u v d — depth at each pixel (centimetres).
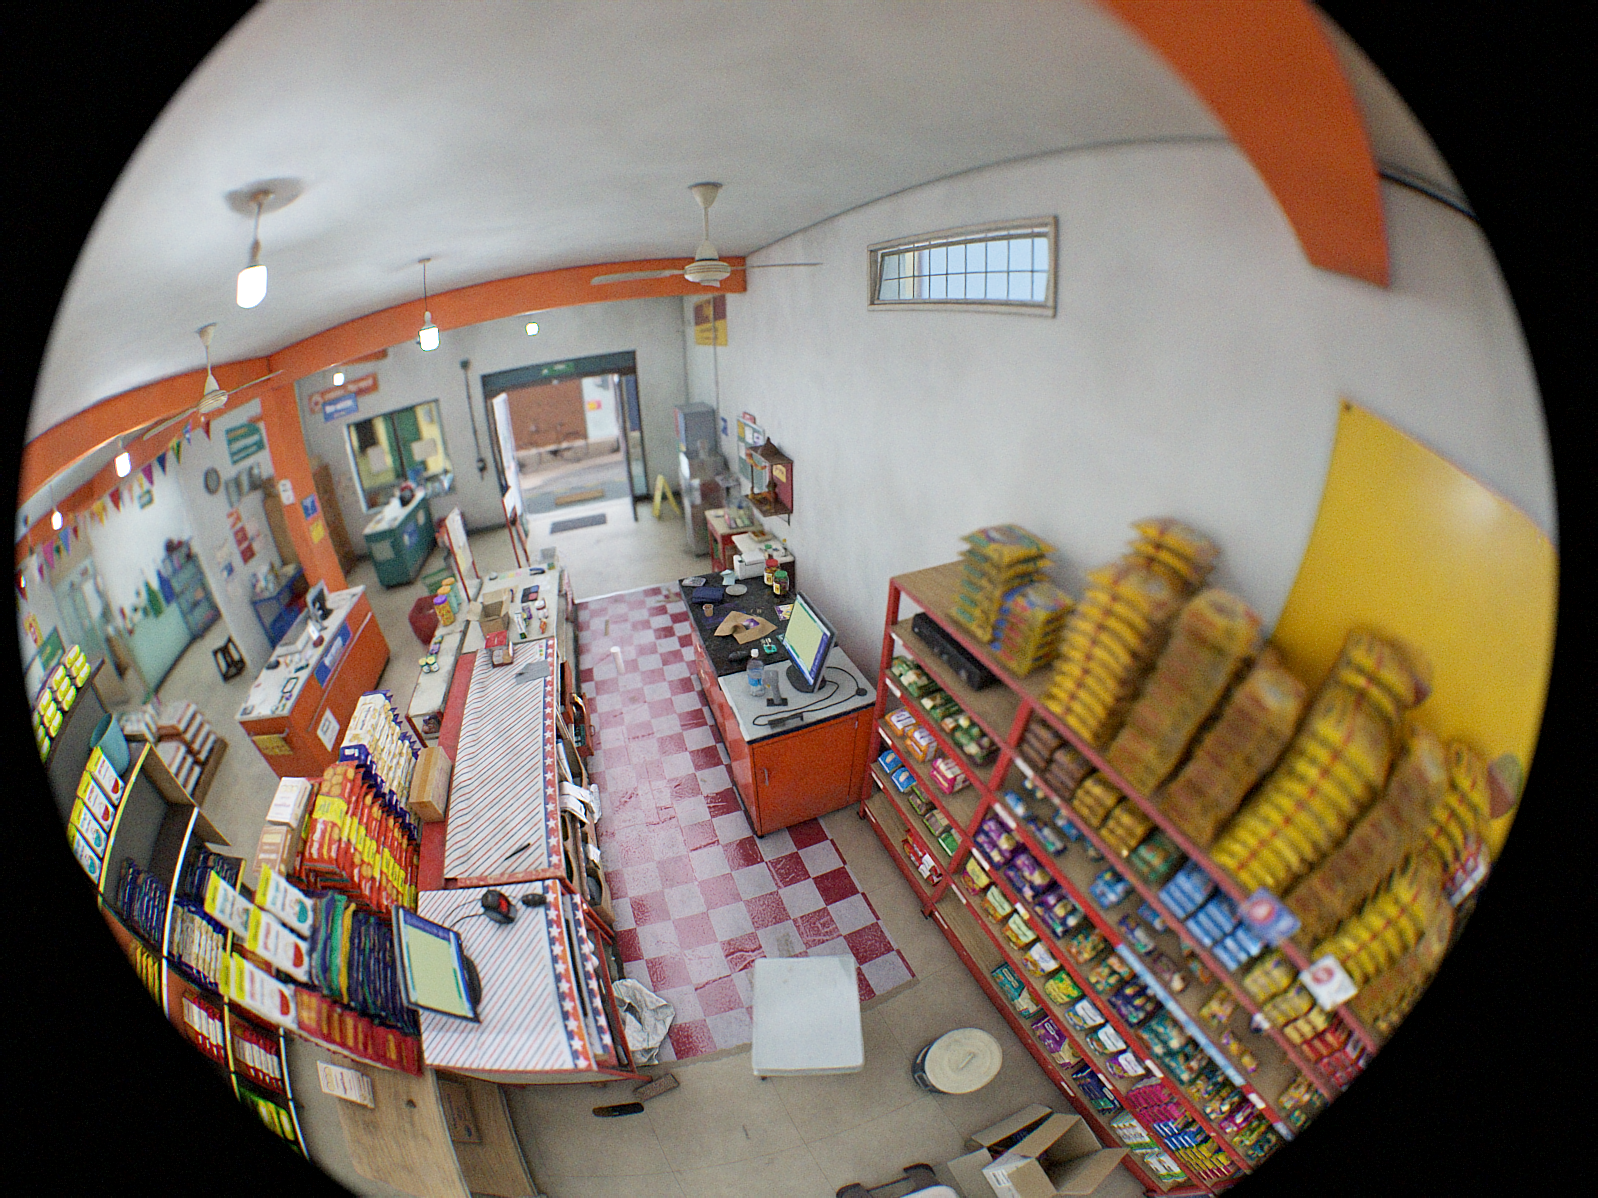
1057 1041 106.0
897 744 208.6
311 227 77.4
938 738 173.3
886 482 249.5
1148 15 11.3
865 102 89.0
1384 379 36.9
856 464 275.6
